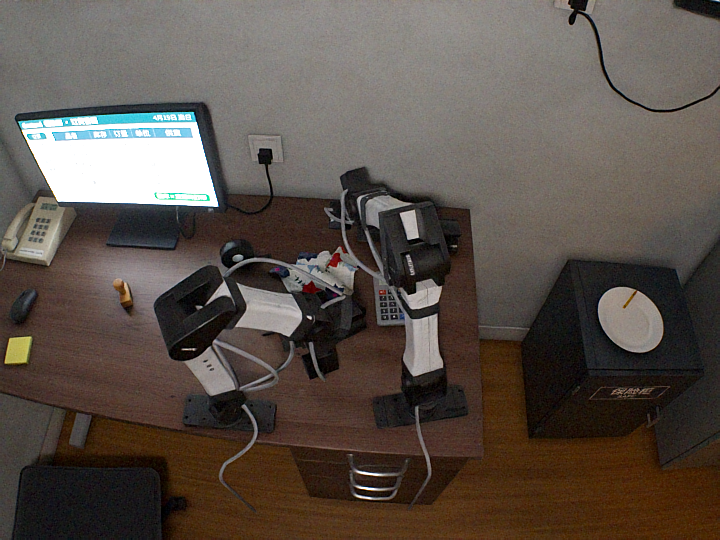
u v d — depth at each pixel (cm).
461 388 106.6
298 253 129.4
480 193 136.5
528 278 166.2
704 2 74.7
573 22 89.9
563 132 116.7
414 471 118.4
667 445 158.1
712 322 141.1
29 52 102.6
